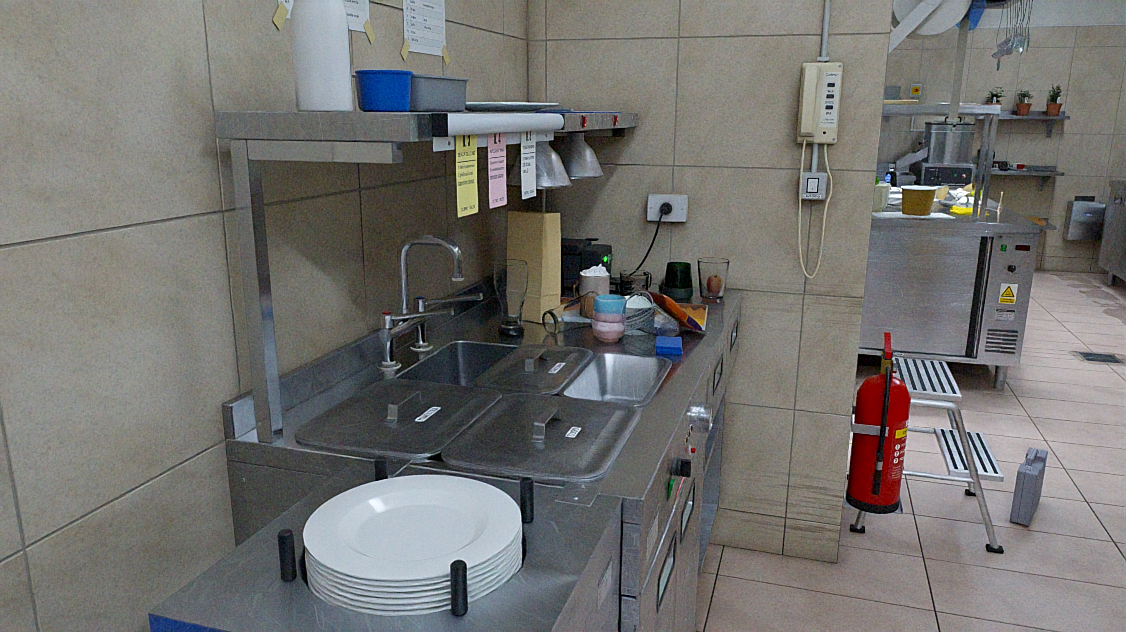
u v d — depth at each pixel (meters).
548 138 1.667
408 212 1.878
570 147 2.203
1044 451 3.001
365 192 1.692
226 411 1.321
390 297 1.829
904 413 2.511
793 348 2.500
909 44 7.512
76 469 1.067
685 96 2.420
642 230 2.555
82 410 1.069
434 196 1.998
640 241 2.565
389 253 1.809
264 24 1.350
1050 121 7.316
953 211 4.504
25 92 0.957
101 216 1.073
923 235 4.186
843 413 2.500
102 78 1.057
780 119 2.356
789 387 2.532
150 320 1.167
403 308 1.752
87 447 1.081
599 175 2.219
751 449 2.616
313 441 1.311
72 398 1.053
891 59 7.585
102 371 1.094
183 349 1.233
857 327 2.428
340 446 1.297
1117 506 3.019
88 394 1.076
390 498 1.065
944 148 7.099
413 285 1.930
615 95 2.481
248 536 1.371
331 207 1.578
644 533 1.175
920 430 3.096
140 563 1.186
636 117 2.437
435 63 1.946
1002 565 2.618
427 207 1.967
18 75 0.947
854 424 2.532
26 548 1.009
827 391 2.499
